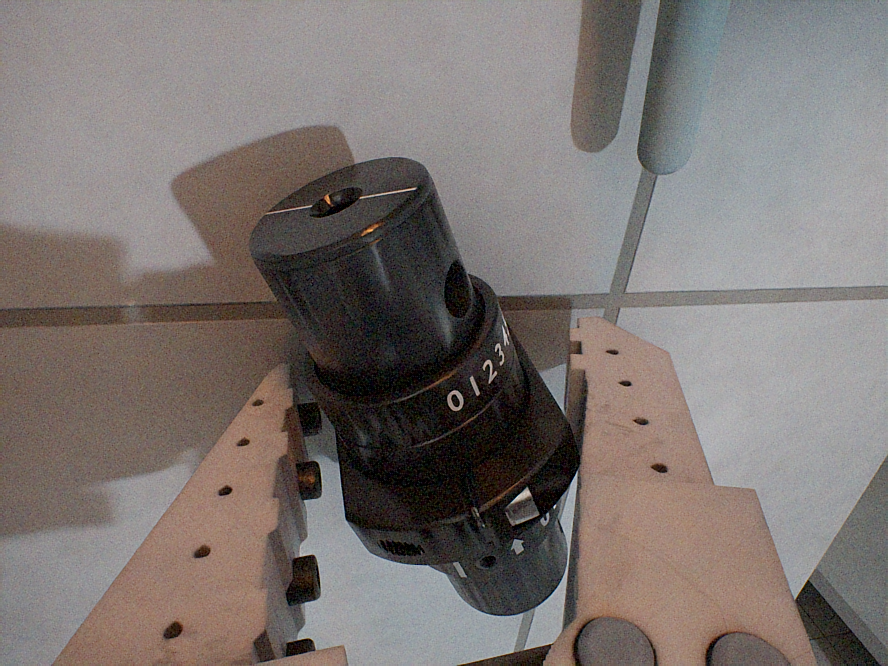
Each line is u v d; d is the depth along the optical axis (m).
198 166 0.091
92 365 0.104
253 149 0.091
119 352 0.104
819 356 0.145
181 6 0.080
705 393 0.143
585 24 0.093
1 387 0.102
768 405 0.151
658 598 0.051
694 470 0.076
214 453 0.086
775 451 0.162
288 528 0.085
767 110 0.107
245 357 0.110
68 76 0.081
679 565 0.053
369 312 0.071
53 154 0.086
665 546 0.055
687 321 0.130
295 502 0.090
